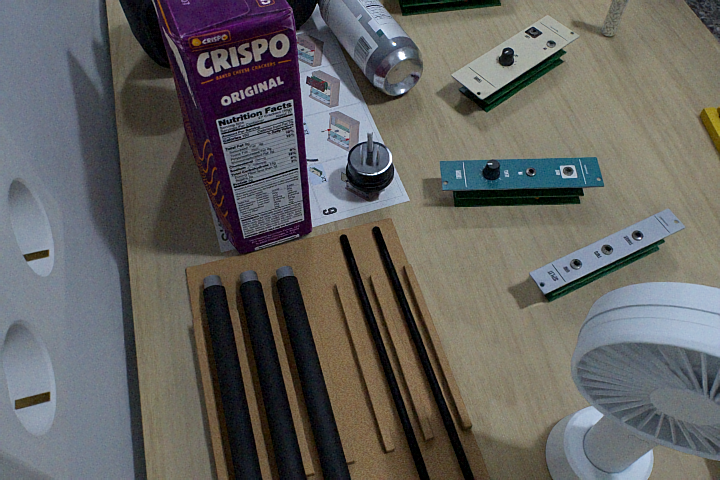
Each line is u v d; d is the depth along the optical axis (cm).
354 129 58.0
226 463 42.1
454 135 57.6
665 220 49.2
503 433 43.3
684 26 64.9
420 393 44.5
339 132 57.9
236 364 44.5
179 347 47.0
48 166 42.0
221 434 43.1
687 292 26.2
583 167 52.1
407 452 42.3
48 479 22.3
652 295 26.9
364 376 44.5
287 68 37.4
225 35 33.7
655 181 54.5
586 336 28.9
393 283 48.5
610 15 62.2
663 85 60.5
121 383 46.9
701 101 59.3
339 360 45.8
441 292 49.1
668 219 49.2
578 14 66.1
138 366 46.3
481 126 58.1
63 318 27.2
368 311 47.1
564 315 47.9
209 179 47.3
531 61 58.8
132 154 56.9
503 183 51.3
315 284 49.2
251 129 40.1
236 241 48.9
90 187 51.0
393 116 58.9
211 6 34.3
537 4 67.1
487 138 57.3
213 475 42.1
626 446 34.9
